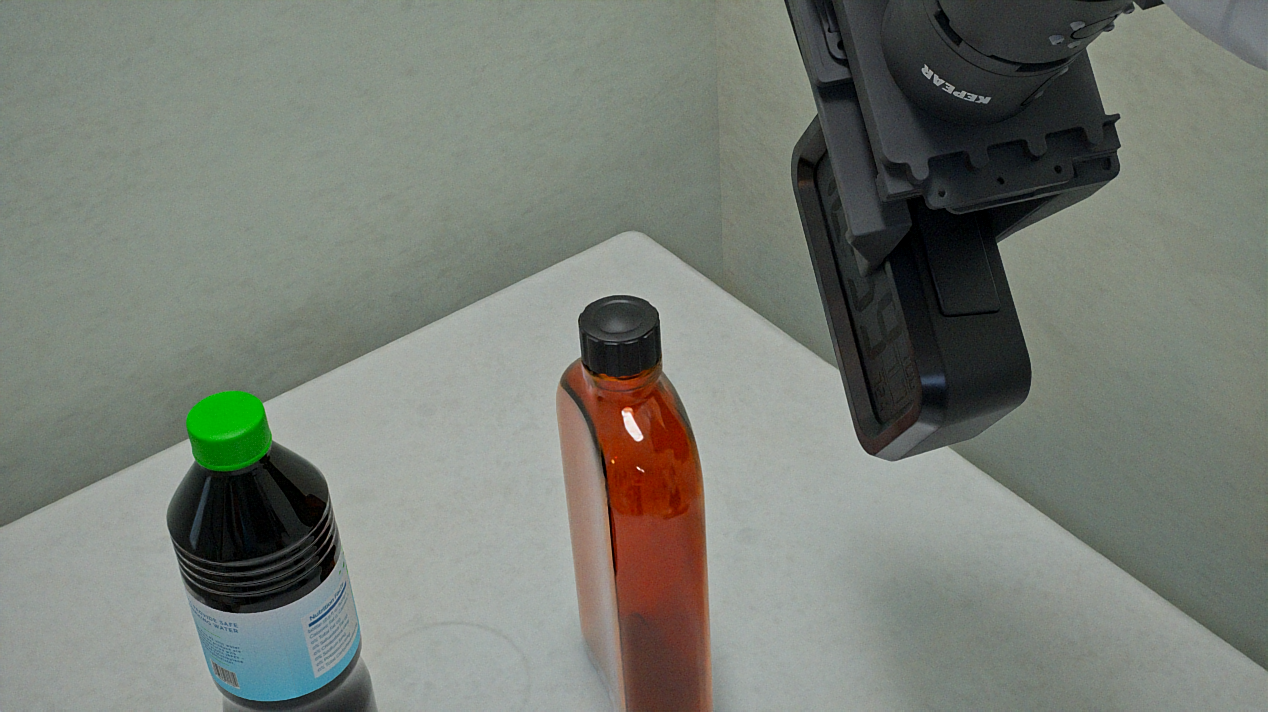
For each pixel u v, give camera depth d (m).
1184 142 0.862
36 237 0.918
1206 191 0.864
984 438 1.093
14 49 0.863
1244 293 0.871
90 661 0.852
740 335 1.021
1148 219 0.903
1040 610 0.844
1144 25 0.852
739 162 1.187
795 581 0.868
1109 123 0.582
